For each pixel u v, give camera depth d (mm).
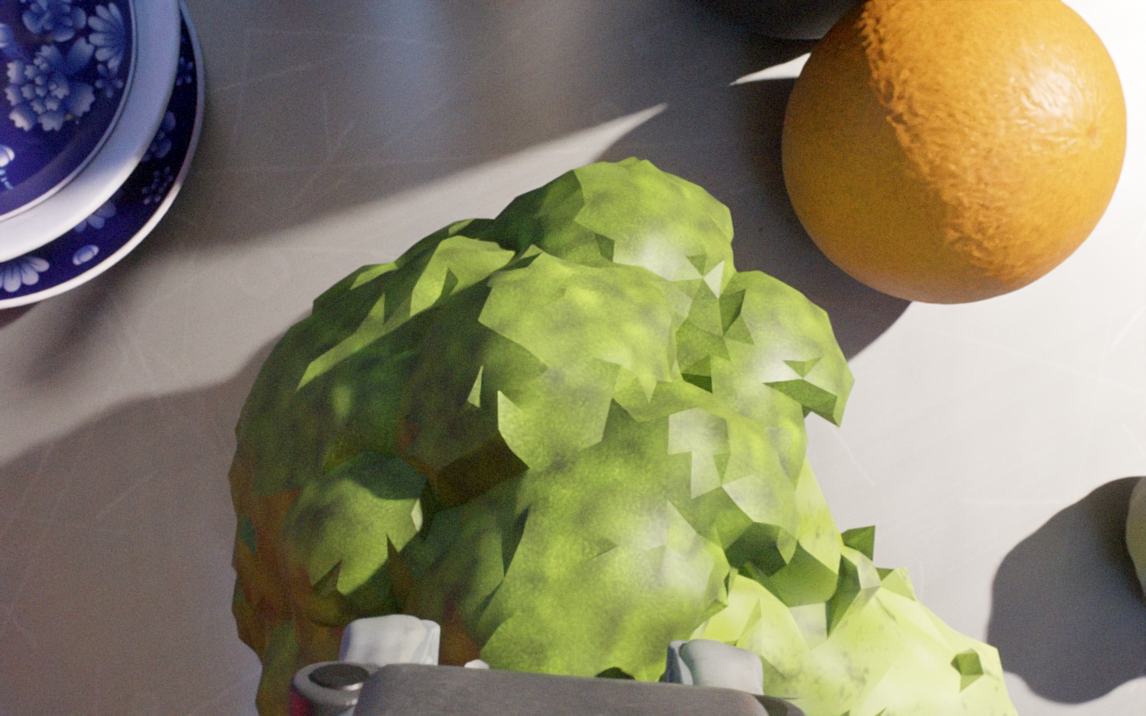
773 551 245
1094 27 411
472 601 232
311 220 375
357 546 250
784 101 396
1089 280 402
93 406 362
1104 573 392
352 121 380
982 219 326
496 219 306
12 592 354
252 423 277
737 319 269
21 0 303
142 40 318
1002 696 324
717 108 393
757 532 240
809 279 391
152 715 355
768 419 261
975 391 393
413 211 379
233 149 375
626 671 230
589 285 254
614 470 237
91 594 357
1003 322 397
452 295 265
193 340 367
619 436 239
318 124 378
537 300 248
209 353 367
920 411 391
